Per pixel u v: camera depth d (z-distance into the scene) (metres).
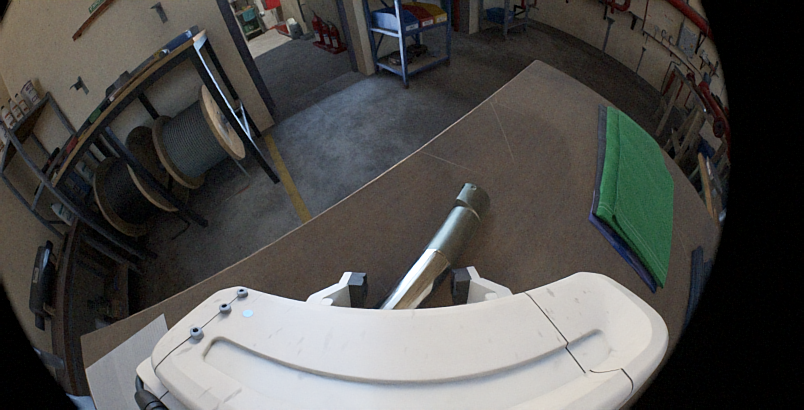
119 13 0.567
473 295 0.091
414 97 1.571
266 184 1.273
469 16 2.160
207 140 0.968
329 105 1.715
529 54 1.809
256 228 1.067
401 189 0.188
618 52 1.445
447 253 0.118
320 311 0.076
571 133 0.177
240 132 0.955
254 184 1.293
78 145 0.410
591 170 0.139
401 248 0.152
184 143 0.916
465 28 2.332
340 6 1.556
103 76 0.682
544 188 0.149
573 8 1.886
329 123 1.553
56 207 0.401
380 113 1.515
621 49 1.356
